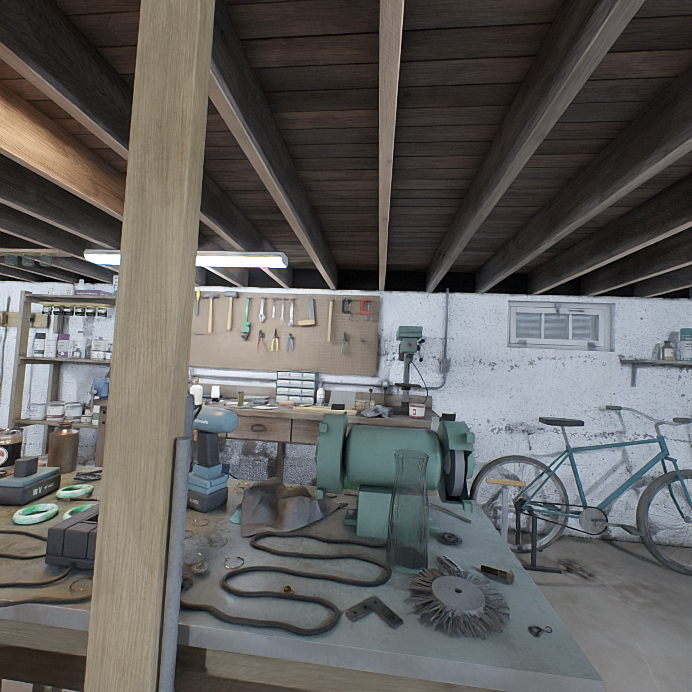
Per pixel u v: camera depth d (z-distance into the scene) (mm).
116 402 444
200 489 803
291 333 2806
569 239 2026
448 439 723
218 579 559
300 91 1012
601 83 932
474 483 2249
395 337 2748
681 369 2518
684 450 2485
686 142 873
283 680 485
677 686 1339
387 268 2820
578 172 1349
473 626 474
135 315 448
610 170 1162
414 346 2300
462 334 2697
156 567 426
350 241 2237
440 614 493
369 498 745
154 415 438
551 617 509
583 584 1961
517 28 795
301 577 574
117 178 1495
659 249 1949
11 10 698
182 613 481
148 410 439
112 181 1468
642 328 2562
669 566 2101
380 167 1047
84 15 815
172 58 463
